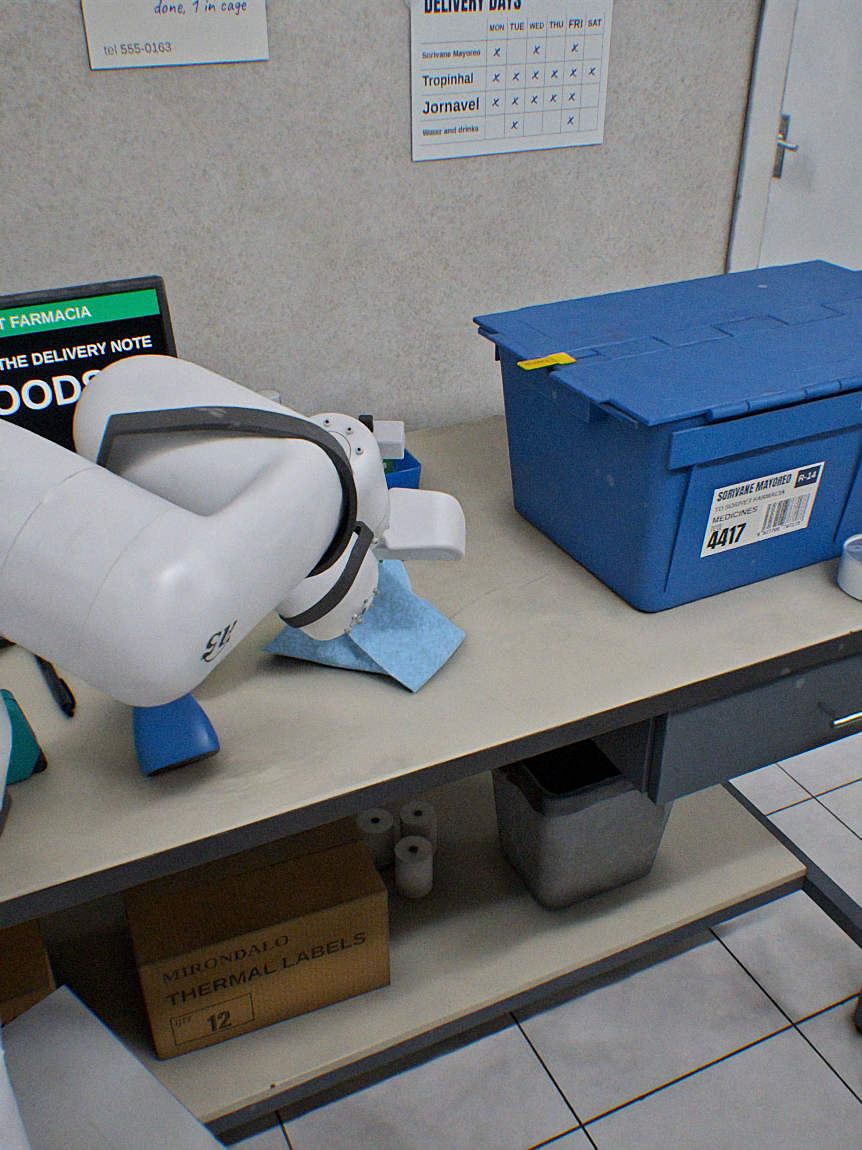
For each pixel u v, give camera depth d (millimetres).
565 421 1233
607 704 1084
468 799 1965
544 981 1650
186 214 1371
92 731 1050
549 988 1665
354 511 565
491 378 1680
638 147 1602
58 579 438
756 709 1203
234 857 1575
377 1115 1680
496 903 1760
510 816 1747
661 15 1520
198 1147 809
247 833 950
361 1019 1577
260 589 493
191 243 1391
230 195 1384
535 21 1444
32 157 1267
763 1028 1809
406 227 1505
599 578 1280
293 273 1467
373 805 1000
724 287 1410
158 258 1382
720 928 1986
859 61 2698
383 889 1524
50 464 461
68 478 458
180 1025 1495
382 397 1614
